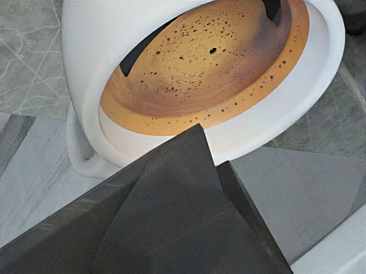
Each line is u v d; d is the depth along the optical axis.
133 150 0.163
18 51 0.194
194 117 0.176
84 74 0.134
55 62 0.204
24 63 0.199
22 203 1.497
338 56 0.155
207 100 0.174
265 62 0.170
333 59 0.156
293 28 0.161
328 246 0.413
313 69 0.164
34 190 1.454
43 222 0.088
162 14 0.123
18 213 1.509
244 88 0.176
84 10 0.136
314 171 0.846
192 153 0.088
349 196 0.798
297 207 0.862
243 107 0.177
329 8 0.138
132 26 0.125
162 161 0.071
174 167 0.071
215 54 0.160
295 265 0.432
